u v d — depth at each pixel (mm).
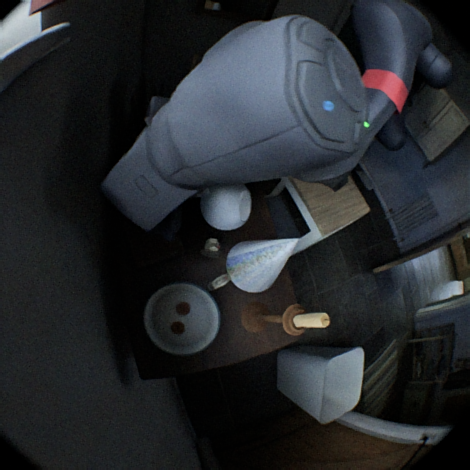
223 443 603
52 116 128
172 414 466
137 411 218
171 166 130
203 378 873
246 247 325
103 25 155
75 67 140
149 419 248
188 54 806
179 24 588
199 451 529
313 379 619
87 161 258
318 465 243
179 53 785
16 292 78
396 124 315
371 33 80
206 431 701
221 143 77
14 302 73
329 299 1250
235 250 352
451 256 2684
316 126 56
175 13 509
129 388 241
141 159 140
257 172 89
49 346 98
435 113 748
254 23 78
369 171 2080
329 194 646
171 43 703
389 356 1121
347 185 710
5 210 76
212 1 460
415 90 188
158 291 281
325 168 155
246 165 84
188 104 74
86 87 199
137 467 83
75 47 113
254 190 447
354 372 628
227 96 58
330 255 1411
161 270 327
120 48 317
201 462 425
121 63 373
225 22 620
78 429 63
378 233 1717
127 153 134
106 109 331
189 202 394
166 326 284
